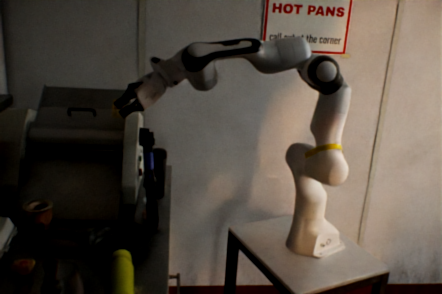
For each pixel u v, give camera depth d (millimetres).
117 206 1675
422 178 2482
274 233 1782
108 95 1998
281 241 1726
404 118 2361
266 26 2138
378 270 1580
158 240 1548
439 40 2253
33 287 1266
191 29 2110
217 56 1429
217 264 2510
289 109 2280
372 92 2299
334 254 1662
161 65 1522
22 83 2103
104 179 1738
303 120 2305
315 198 1594
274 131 2307
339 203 2474
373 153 2401
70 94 1977
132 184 1718
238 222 2444
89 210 1652
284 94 2253
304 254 1638
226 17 2110
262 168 2362
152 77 1490
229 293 1873
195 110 2230
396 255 2618
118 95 2005
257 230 1796
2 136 1678
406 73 2287
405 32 2222
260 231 1790
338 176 1498
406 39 2233
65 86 2128
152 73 1503
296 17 2141
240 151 2320
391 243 2590
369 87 2289
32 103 2136
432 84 2320
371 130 2362
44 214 1501
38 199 1562
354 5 2156
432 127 2394
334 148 1523
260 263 1610
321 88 1488
